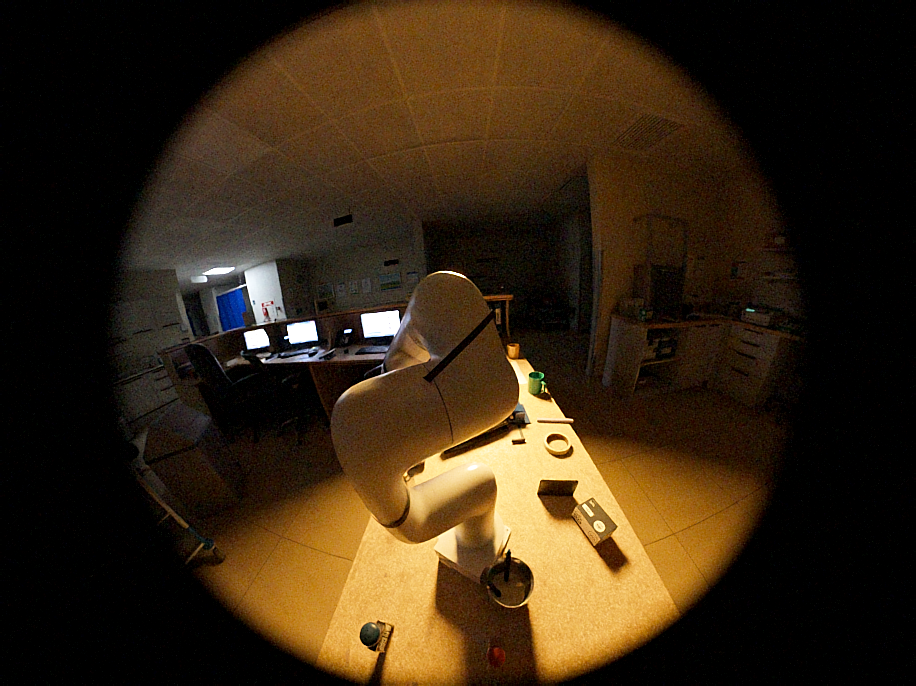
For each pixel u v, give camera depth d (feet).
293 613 1.313
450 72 2.287
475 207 10.552
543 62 1.978
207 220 4.562
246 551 1.926
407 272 17.109
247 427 5.524
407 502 0.545
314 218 8.162
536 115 3.416
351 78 2.067
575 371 8.327
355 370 7.704
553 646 0.446
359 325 7.102
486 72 2.300
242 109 1.783
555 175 6.516
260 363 4.100
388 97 2.705
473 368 0.502
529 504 1.332
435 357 0.561
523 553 0.971
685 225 4.413
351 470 0.364
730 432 3.049
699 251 5.180
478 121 3.738
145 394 4.666
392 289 17.607
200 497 2.155
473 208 10.707
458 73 2.318
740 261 4.130
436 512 0.674
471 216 12.246
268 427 5.671
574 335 13.310
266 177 4.005
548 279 18.309
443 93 2.795
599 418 5.224
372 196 7.468
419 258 12.751
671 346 5.048
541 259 19.133
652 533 2.001
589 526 0.954
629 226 5.316
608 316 6.364
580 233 11.554
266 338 6.800
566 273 14.430
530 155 5.266
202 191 3.185
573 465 1.612
